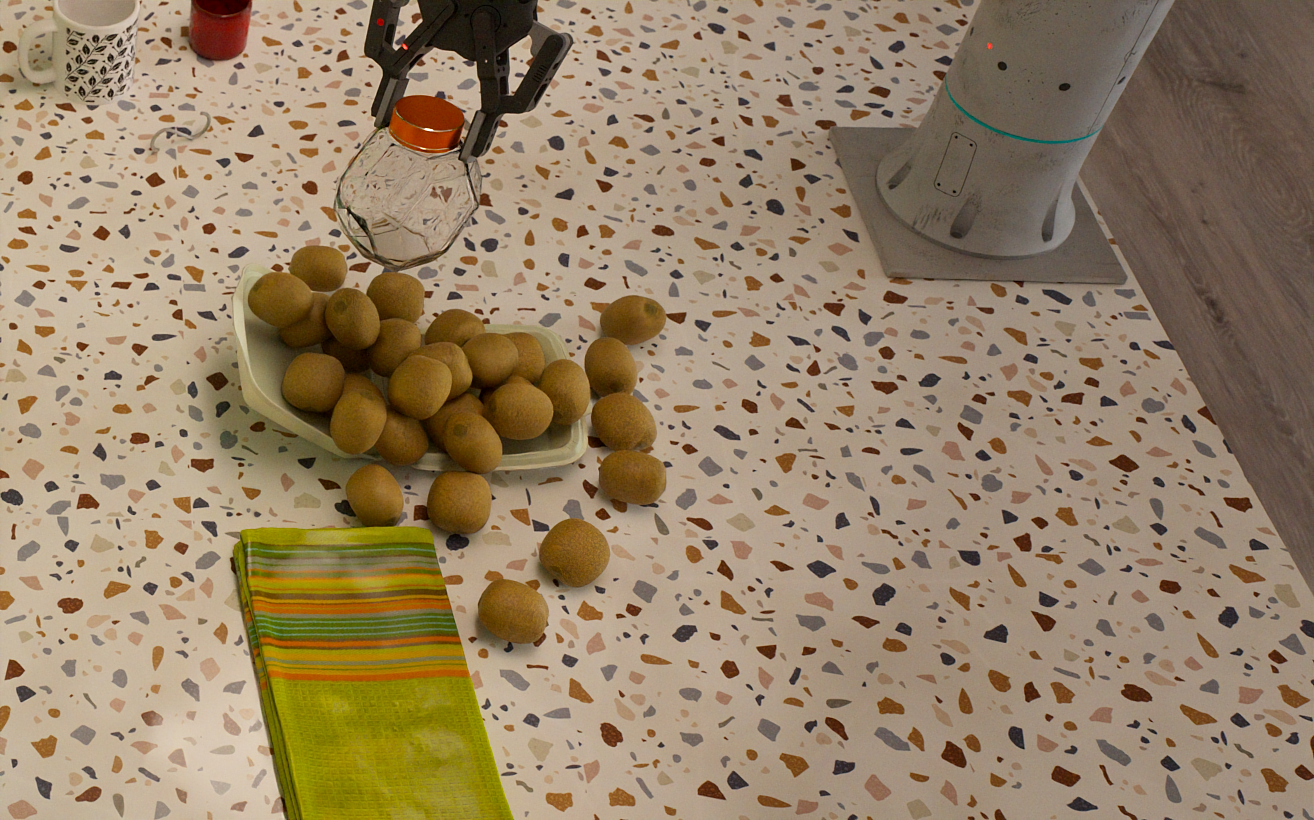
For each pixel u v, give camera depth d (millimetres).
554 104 1886
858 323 1684
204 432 1584
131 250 1733
